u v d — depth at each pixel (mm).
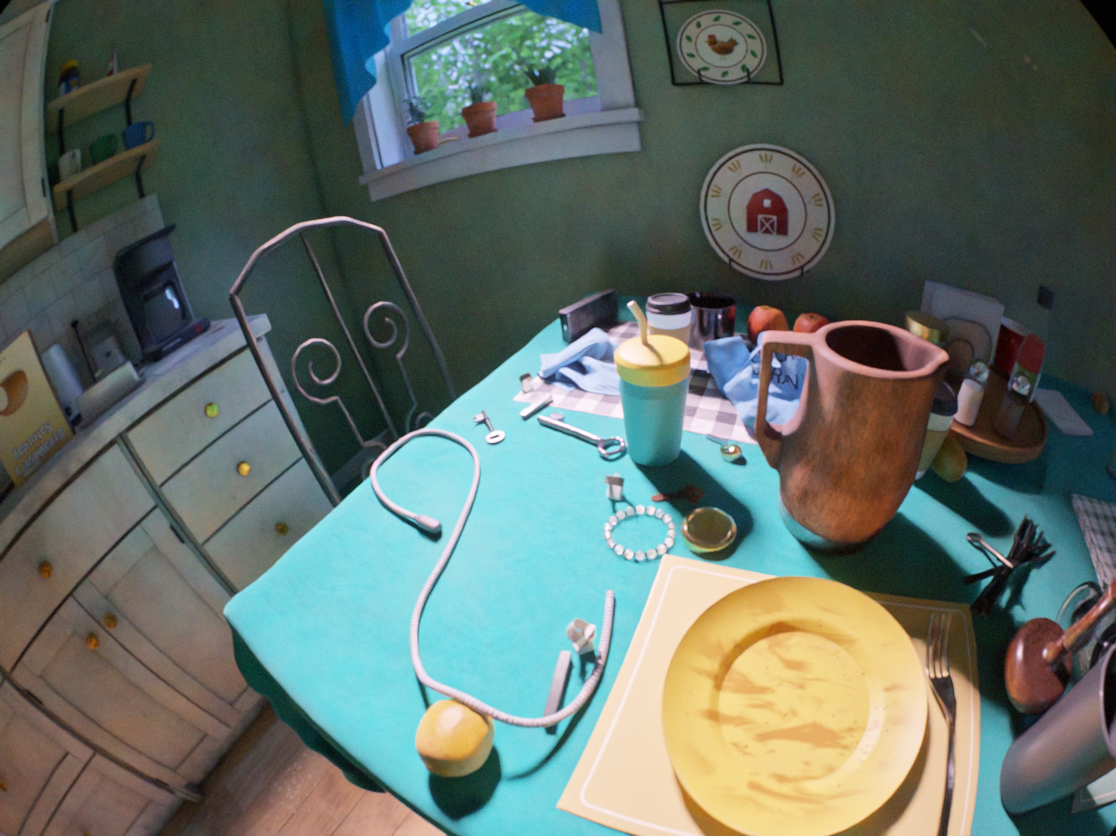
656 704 243
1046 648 115
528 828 181
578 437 511
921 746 153
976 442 320
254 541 832
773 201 716
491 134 906
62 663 358
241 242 1128
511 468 482
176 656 636
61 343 628
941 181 491
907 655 199
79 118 402
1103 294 282
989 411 365
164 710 579
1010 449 290
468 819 186
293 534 932
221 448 737
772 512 366
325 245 1440
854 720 189
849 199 642
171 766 553
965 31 225
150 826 411
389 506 448
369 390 1808
